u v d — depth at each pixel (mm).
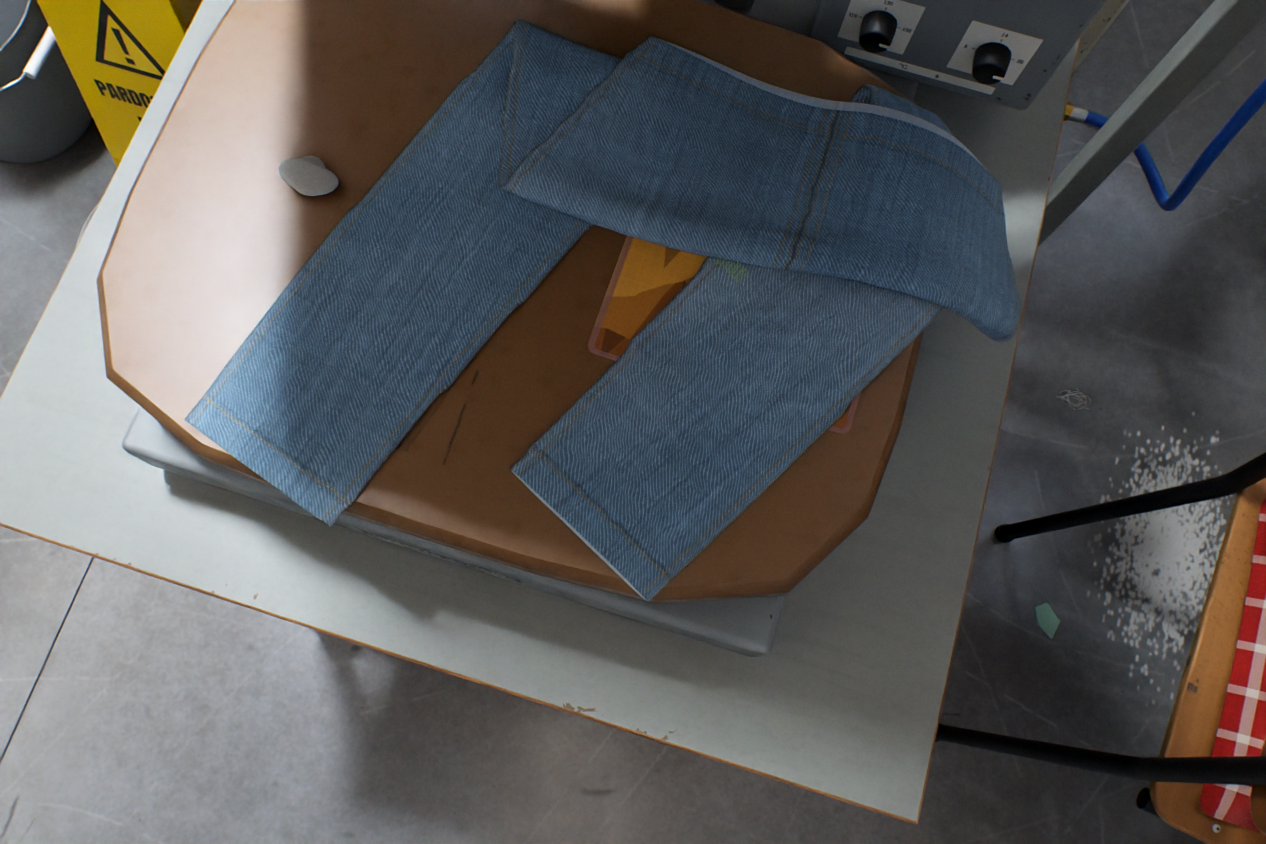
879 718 638
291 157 601
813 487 551
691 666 645
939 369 706
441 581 656
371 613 649
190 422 551
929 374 705
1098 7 591
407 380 560
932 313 582
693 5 639
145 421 620
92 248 717
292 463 545
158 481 670
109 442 677
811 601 658
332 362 562
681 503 544
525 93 606
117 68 1306
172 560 656
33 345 695
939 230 587
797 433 556
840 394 563
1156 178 1131
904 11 640
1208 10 788
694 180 591
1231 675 926
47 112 1471
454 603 652
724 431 556
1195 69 818
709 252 574
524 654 644
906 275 568
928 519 676
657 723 634
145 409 560
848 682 644
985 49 642
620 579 535
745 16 637
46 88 1439
